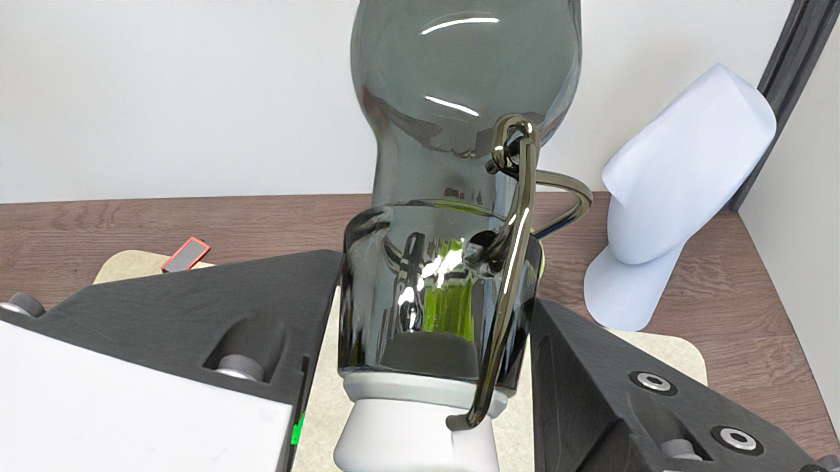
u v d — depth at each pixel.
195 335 0.069
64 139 0.494
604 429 0.079
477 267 0.117
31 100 0.458
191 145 0.518
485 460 0.109
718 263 0.553
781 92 0.481
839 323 0.442
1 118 0.466
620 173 0.417
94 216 0.541
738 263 0.555
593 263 0.528
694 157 0.374
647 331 0.498
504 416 0.437
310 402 0.434
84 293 0.071
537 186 0.593
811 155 0.478
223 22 0.431
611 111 0.528
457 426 0.104
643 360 0.101
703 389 0.093
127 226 0.536
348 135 0.527
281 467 0.060
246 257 0.523
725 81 0.366
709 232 0.579
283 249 0.531
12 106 0.459
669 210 0.393
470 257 0.117
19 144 0.491
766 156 0.541
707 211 0.376
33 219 0.533
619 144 0.559
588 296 0.509
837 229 0.446
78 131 0.490
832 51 0.436
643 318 0.483
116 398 0.052
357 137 0.529
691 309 0.516
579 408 0.089
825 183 0.460
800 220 0.497
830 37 0.436
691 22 0.460
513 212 0.108
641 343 0.485
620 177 0.418
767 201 0.549
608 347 0.104
